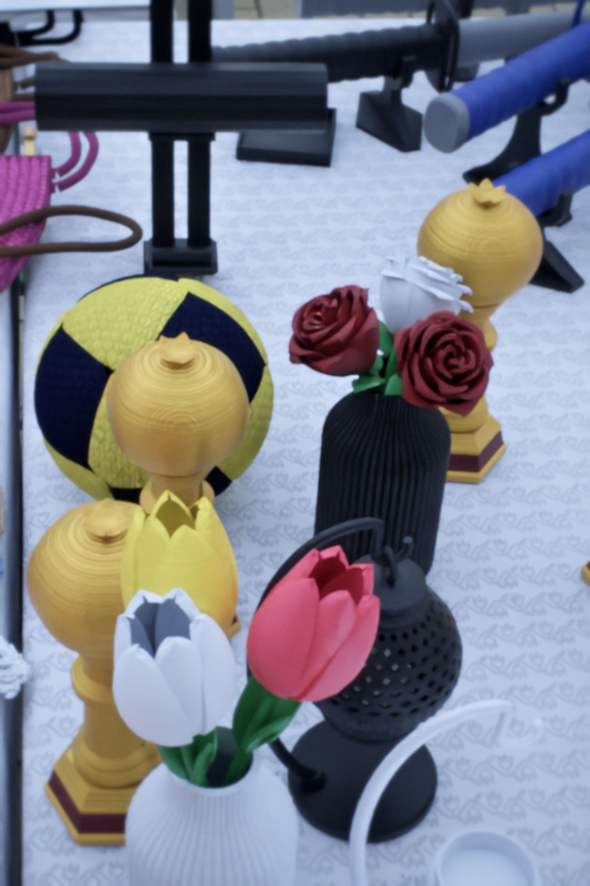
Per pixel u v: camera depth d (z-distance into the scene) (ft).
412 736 1.937
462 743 2.637
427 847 2.479
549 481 3.147
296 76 3.205
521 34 4.114
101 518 2.143
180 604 1.748
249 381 2.815
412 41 4.011
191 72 3.190
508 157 3.875
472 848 2.251
